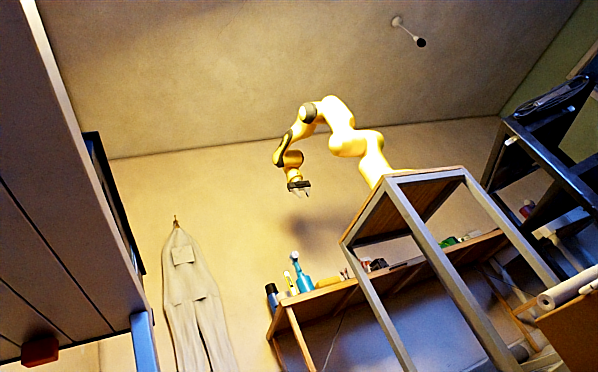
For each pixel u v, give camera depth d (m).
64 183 0.249
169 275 2.022
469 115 4.042
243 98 2.660
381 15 2.499
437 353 2.075
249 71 2.486
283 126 3.063
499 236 2.241
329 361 1.940
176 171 2.681
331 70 2.754
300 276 1.761
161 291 2.036
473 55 3.215
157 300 1.995
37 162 0.226
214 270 2.193
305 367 1.896
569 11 3.198
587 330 0.401
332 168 3.019
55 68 0.203
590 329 0.397
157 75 2.239
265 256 2.329
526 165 1.903
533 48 3.463
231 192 2.641
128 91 2.248
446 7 2.644
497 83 3.730
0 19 0.156
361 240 1.263
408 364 0.980
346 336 2.057
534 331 2.277
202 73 2.356
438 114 3.787
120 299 0.421
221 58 2.320
